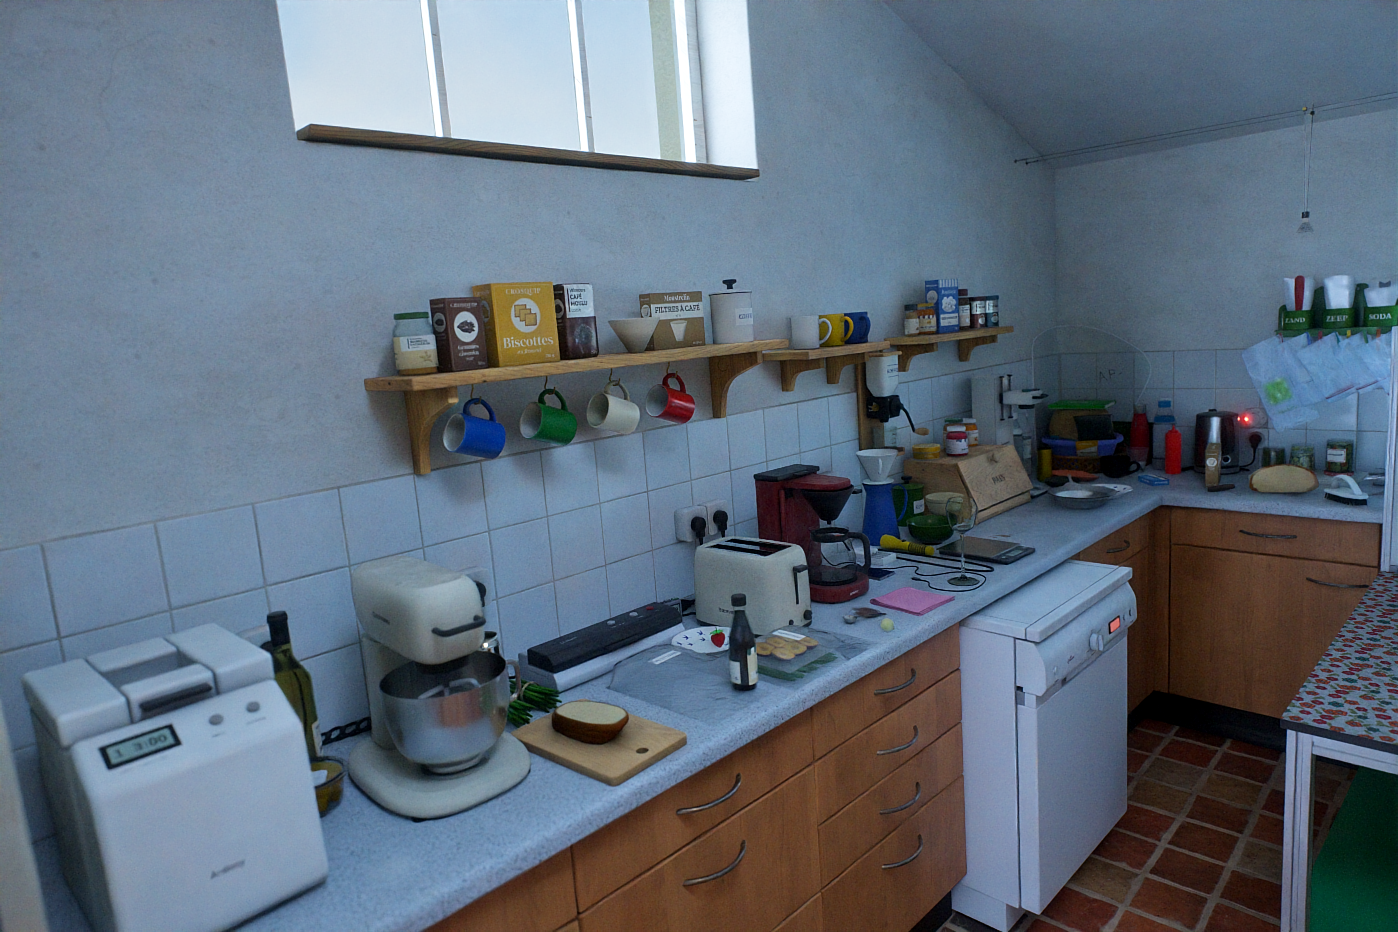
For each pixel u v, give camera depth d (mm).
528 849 1259
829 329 2475
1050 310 3834
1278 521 2891
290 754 1154
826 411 2725
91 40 1360
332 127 1603
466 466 1853
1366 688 1900
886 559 2491
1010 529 2776
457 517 1844
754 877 1677
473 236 1843
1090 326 3787
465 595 1364
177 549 1477
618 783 1399
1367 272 3090
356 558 1696
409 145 1719
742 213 2418
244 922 1132
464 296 1836
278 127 1560
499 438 1740
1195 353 3508
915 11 2850
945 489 2913
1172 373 3580
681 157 2649
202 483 1507
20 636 1334
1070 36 2851
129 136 1403
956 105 3180
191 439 1491
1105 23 2758
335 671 1680
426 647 1334
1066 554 2541
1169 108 3177
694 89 2520
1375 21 2557
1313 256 3193
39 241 1329
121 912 1018
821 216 2666
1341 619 2812
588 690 1780
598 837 1395
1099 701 2377
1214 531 3032
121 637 1427
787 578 1964
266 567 1580
